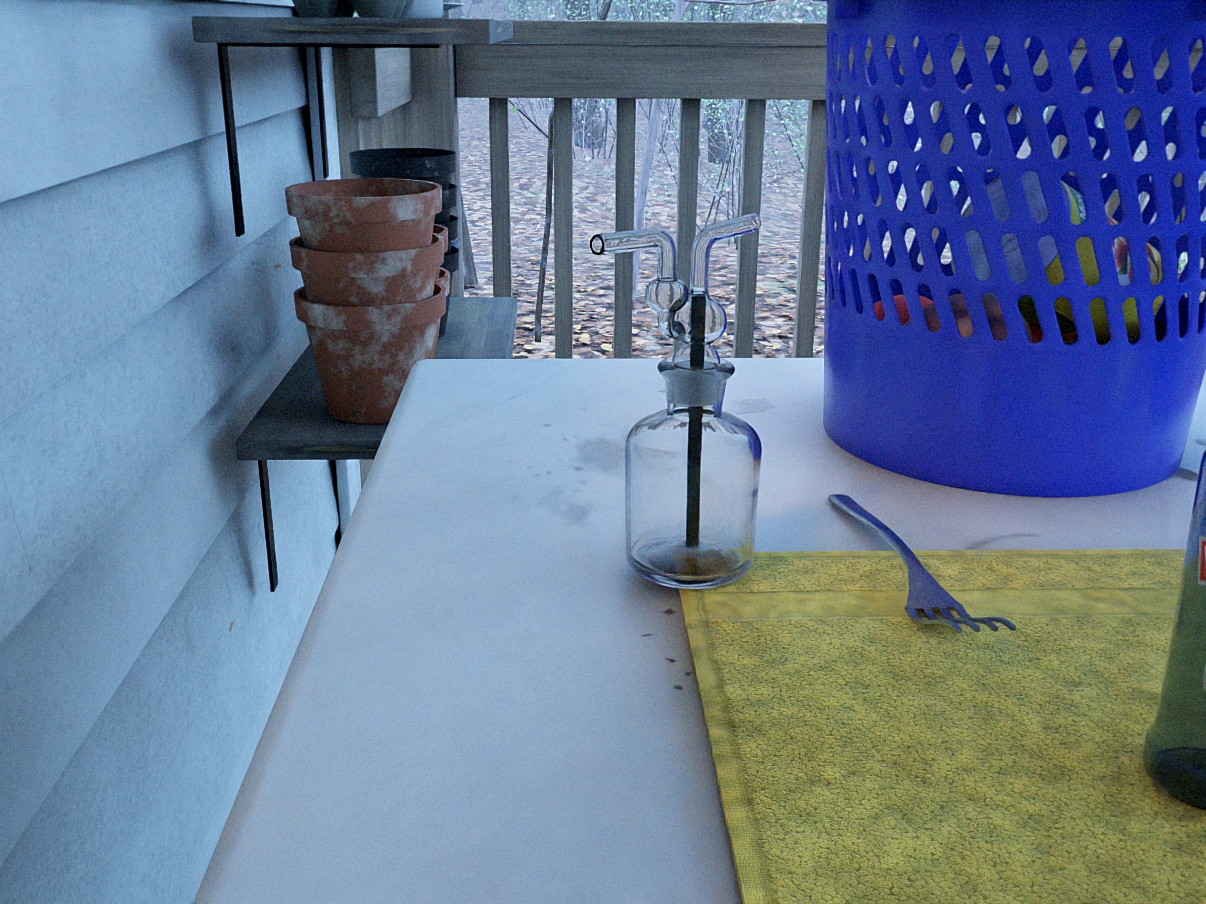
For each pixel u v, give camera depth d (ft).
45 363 2.345
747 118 6.919
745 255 7.195
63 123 2.455
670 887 1.118
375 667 1.496
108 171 2.769
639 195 22.832
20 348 2.247
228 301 3.741
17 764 2.228
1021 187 1.868
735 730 1.342
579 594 1.693
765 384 2.699
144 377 2.965
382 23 3.109
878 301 2.435
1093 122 2.459
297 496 4.649
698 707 1.414
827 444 2.313
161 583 3.039
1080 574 1.735
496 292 7.210
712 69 6.694
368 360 3.526
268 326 4.187
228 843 1.179
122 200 2.838
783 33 6.624
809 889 1.095
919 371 2.063
